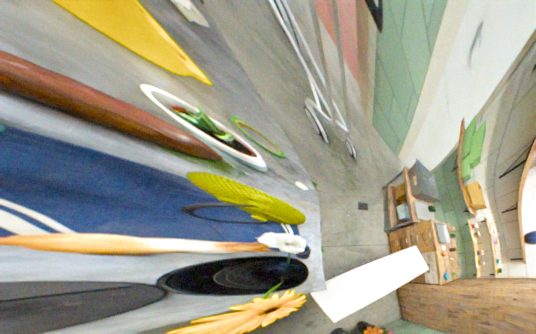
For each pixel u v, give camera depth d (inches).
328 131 62.45
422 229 61.59
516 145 47.42
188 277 12.41
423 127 82.69
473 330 46.84
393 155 90.34
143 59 21.53
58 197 17.44
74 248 14.84
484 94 80.89
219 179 17.27
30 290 16.63
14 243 14.54
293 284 16.37
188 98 21.93
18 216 16.93
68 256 17.13
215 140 20.02
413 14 66.50
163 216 18.52
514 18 72.14
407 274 50.85
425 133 84.72
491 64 76.16
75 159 18.08
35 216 17.07
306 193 24.99
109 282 17.30
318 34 46.75
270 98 53.70
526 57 50.08
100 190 17.98
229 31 53.41
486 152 52.70
